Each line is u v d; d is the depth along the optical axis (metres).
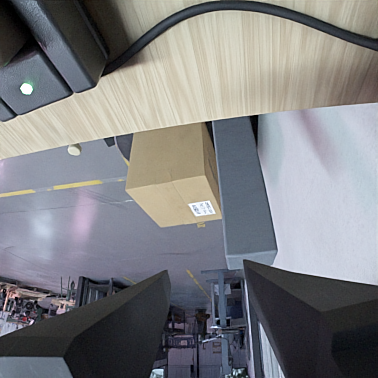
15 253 3.536
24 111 0.163
